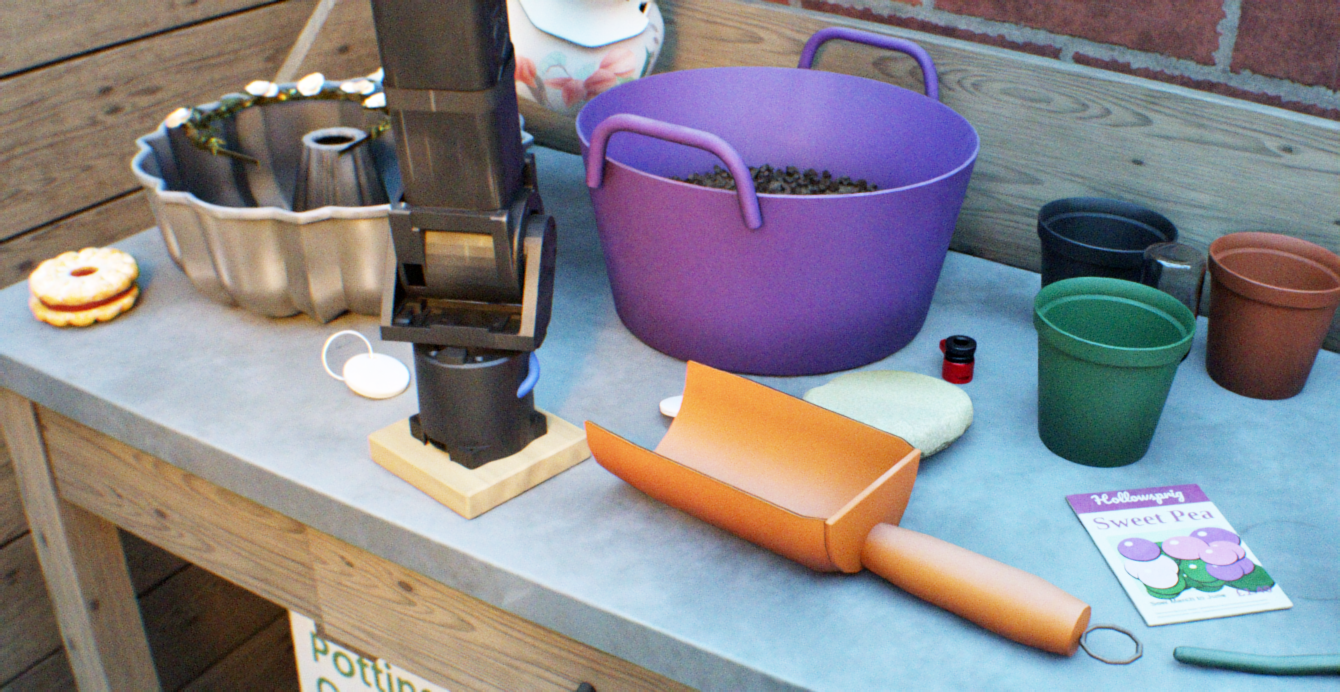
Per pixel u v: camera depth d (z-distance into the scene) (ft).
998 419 2.723
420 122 2.029
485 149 2.065
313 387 2.578
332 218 2.609
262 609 4.292
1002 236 3.368
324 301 2.702
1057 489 2.517
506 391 2.277
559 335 2.859
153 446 2.460
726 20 3.428
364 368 2.576
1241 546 2.390
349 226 2.621
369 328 2.807
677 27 3.496
